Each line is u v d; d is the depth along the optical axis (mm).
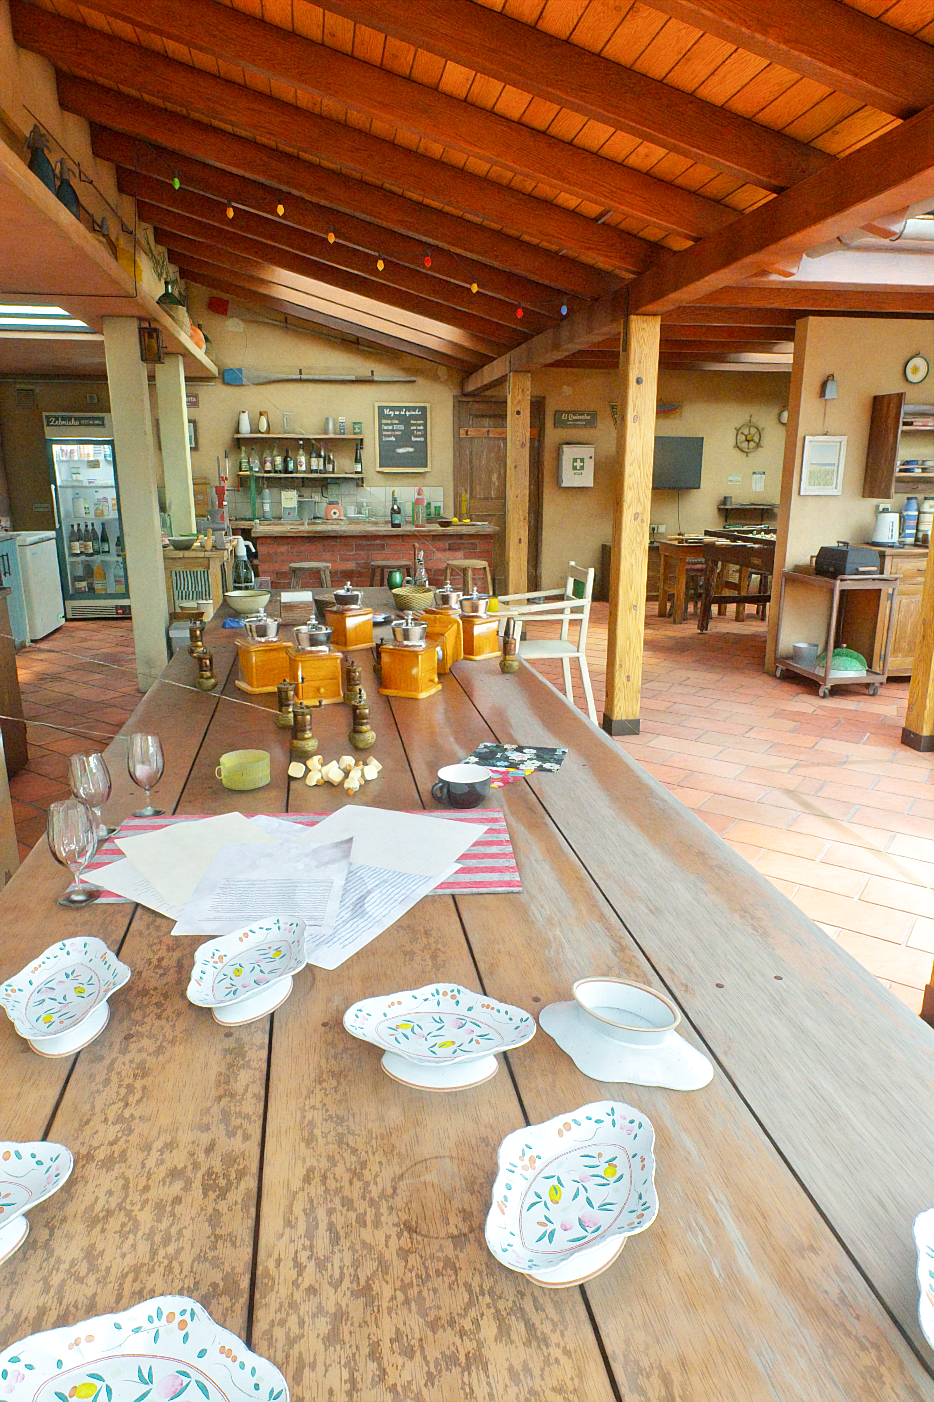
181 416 6757
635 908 1237
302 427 8661
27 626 6991
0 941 1151
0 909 1234
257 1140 811
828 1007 1011
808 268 3717
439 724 2123
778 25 2116
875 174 2354
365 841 1442
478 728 2091
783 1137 815
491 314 5853
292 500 8349
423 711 2236
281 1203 741
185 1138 814
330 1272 678
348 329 8128
